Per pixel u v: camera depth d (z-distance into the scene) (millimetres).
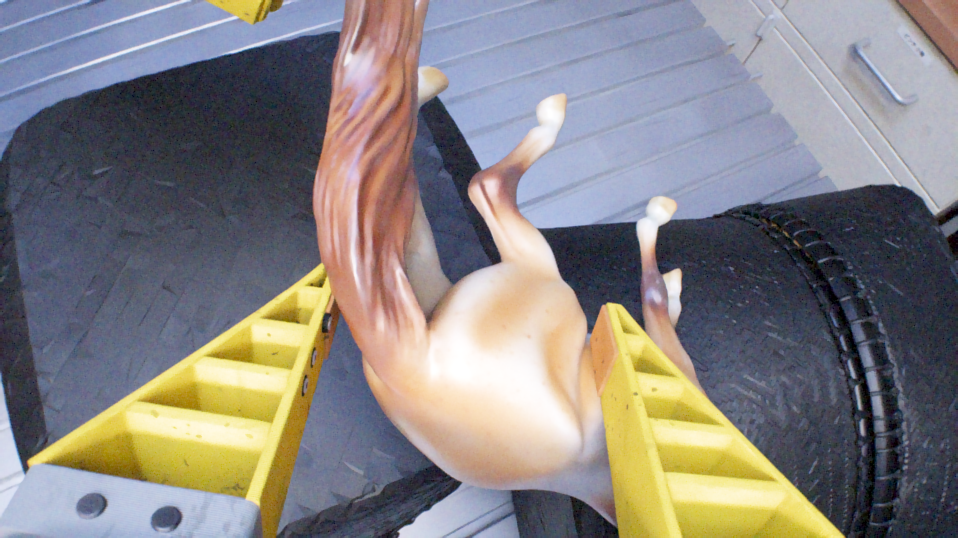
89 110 296
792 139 712
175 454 115
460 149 328
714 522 127
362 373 269
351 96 147
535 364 152
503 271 168
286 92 318
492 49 697
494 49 699
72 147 287
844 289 329
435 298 173
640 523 122
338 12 680
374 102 147
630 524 127
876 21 797
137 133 296
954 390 314
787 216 380
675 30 754
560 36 715
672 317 283
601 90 698
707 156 679
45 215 273
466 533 503
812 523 118
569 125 665
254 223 287
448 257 297
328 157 142
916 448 309
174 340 262
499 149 639
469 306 153
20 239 266
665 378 146
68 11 636
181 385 120
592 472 177
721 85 726
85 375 249
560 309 168
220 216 286
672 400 148
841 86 890
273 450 107
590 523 283
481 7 714
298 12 672
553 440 153
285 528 241
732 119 707
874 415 308
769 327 321
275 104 314
